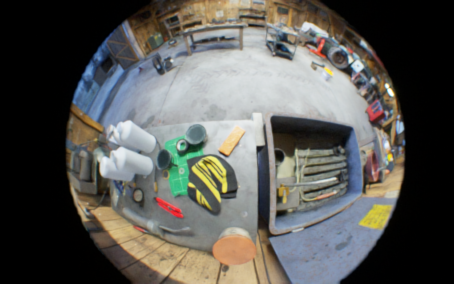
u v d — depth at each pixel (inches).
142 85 72.05
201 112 58.81
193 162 16.45
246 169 16.33
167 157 15.56
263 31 109.41
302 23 81.95
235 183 15.34
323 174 21.52
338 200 17.79
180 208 14.65
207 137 17.71
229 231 12.24
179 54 83.95
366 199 10.20
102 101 83.79
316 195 20.24
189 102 61.15
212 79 66.34
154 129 18.41
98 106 82.87
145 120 59.24
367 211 6.33
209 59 75.07
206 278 6.18
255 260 11.00
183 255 10.70
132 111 62.94
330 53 68.89
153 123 58.17
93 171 10.06
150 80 72.75
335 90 68.35
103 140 16.06
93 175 9.78
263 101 60.45
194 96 62.35
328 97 64.30
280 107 59.43
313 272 3.01
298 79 67.86
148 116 60.00
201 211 14.63
